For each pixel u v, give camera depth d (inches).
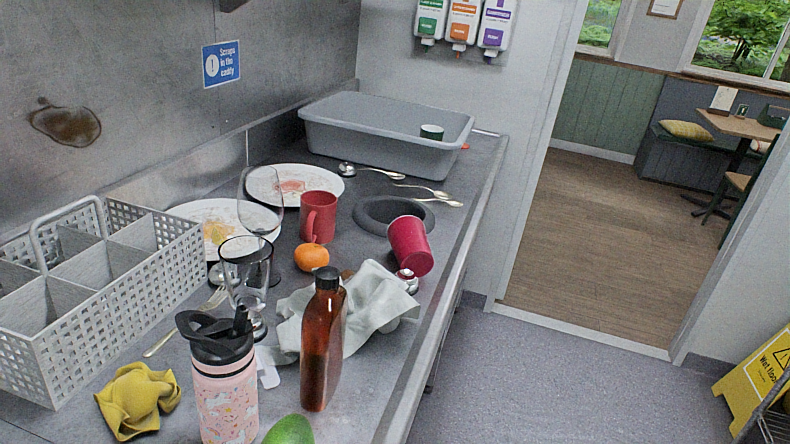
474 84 74.91
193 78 42.15
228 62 46.30
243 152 51.34
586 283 107.48
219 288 33.77
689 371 85.65
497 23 66.67
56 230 30.71
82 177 33.63
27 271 26.41
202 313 21.14
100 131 34.08
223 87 46.61
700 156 164.04
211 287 34.23
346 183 53.17
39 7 27.61
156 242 34.63
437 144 52.98
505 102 74.75
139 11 34.66
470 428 69.04
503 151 69.04
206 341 19.40
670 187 171.55
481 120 77.12
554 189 154.91
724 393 78.81
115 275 31.07
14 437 22.47
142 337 29.29
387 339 32.04
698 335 82.59
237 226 41.69
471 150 68.64
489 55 69.29
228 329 21.68
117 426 22.80
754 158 158.78
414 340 32.25
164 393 24.66
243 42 47.82
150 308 29.49
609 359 85.93
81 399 24.86
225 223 41.87
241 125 51.29
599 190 159.45
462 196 54.10
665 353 89.22
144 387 24.04
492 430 69.21
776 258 72.99
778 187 68.52
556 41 68.77
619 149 188.39
